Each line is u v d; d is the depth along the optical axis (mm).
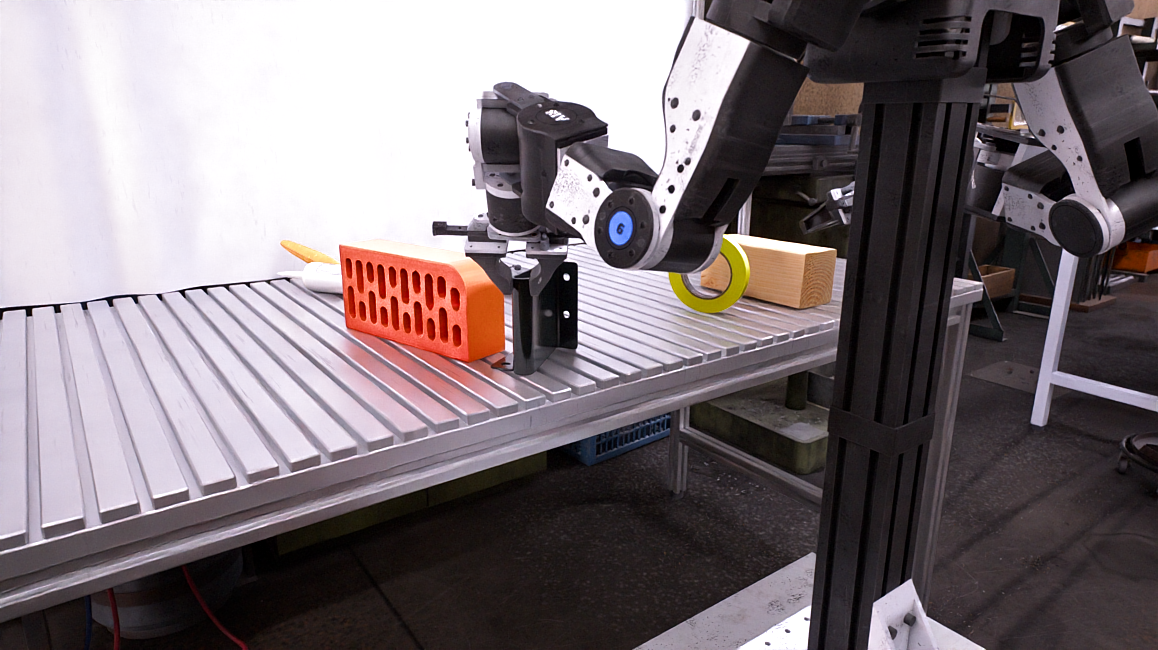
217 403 753
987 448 2404
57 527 535
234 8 1206
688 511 2005
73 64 1109
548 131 572
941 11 470
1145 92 606
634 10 1678
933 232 559
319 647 1490
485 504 2037
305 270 1215
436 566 1756
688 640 831
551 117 593
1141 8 5108
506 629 1541
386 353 914
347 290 1004
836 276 1386
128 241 1192
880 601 639
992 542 1872
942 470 1427
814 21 434
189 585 1502
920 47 481
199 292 1230
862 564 648
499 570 1740
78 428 722
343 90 1342
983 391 2908
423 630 1538
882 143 562
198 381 816
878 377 595
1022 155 725
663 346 947
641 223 491
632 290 1258
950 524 1952
